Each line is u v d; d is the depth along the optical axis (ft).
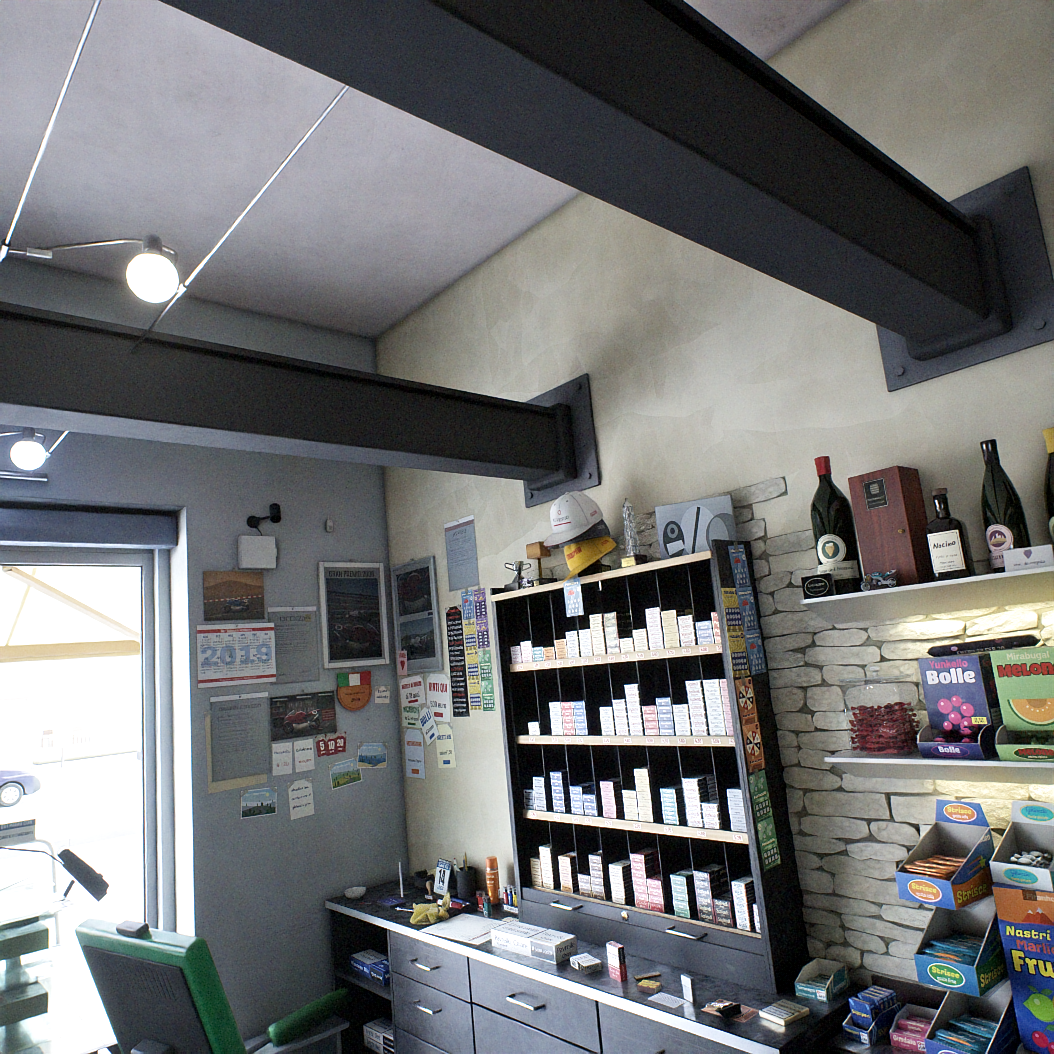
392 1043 9.775
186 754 10.161
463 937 8.694
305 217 9.562
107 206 8.994
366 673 11.800
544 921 8.656
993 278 5.852
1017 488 5.901
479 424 8.584
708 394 8.041
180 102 7.533
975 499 6.115
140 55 6.943
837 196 4.478
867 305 5.414
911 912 6.295
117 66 7.039
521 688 9.541
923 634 6.319
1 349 5.739
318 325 12.449
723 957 6.944
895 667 6.482
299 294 11.414
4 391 5.699
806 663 7.104
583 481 9.262
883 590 5.929
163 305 10.937
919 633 6.344
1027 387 5.881
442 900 9.687
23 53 6.806
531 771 9.396
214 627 10.528
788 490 7.318
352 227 9.864
